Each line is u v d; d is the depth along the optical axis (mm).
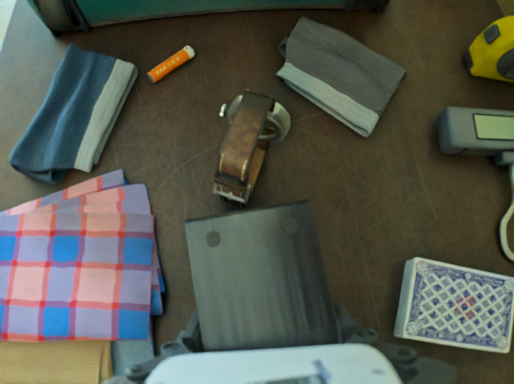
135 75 314
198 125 304
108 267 253
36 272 245
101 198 275
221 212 282
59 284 241
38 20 340
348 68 291
